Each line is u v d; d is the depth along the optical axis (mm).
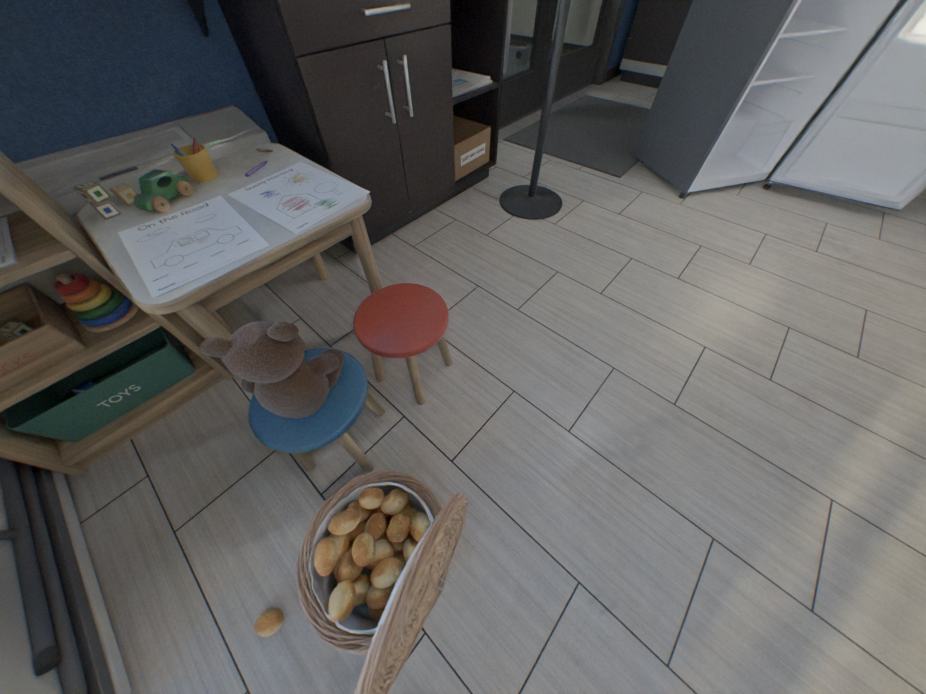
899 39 1199
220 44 989
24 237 647
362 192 776
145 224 703
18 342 655
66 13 772
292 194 776
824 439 895
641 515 786
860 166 1477
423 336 776
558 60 1200
